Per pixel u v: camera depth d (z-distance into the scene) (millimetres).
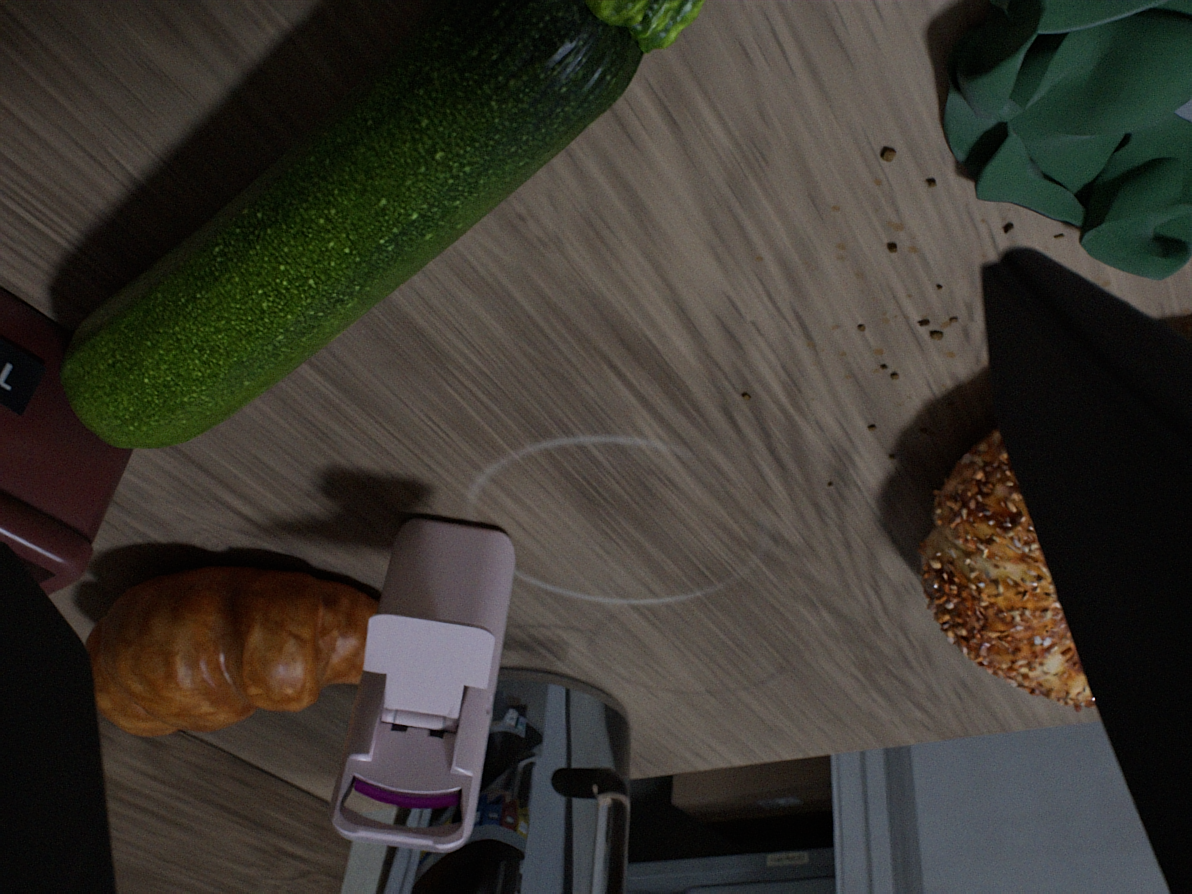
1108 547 54
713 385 281
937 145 216
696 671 418
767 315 259
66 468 273
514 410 298
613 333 269
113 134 233
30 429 269
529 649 417
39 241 262
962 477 270
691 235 241
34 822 65
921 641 382
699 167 226
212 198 246
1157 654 52
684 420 294
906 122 212
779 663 406
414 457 320
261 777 554
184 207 249
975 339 259
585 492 327
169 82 221
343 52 212
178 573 373
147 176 242
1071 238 232
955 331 257
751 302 256
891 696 420
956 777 1518
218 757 535
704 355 273
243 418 313
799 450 300
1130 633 54
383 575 380
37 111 230
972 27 195
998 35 189
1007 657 294
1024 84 192
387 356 284
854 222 234
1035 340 56
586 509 334
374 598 395
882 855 1538
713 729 462
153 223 254
